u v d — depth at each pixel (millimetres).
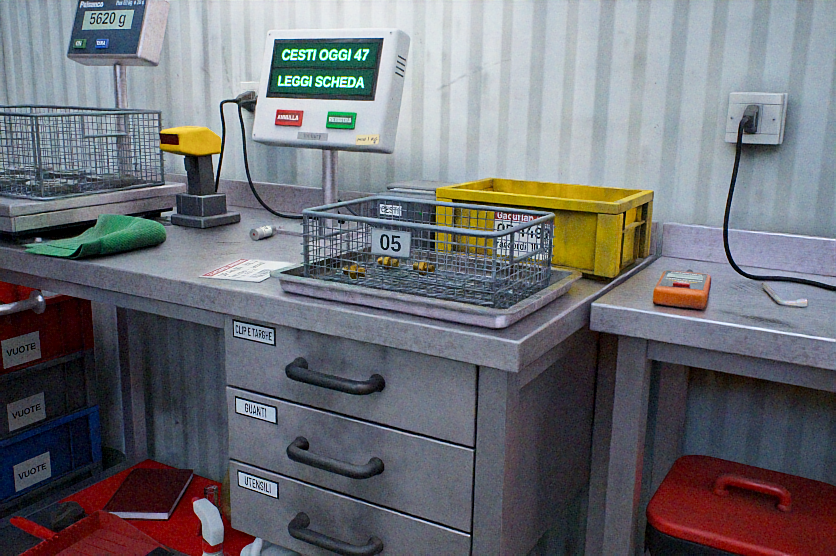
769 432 1418
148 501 1920
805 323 1037
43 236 1500
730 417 1454
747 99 1291
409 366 1074
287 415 1198
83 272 1304
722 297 1159
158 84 1993
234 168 1922
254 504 1267
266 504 1254
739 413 1445
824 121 1289
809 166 1311
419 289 1157
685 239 1404
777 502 1222
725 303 1127
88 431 2210
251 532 1282
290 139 1558
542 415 1256
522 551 1257
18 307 1400
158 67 1983
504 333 970
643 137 1432
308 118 1540
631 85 1433
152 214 1703
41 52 2172
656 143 1423
